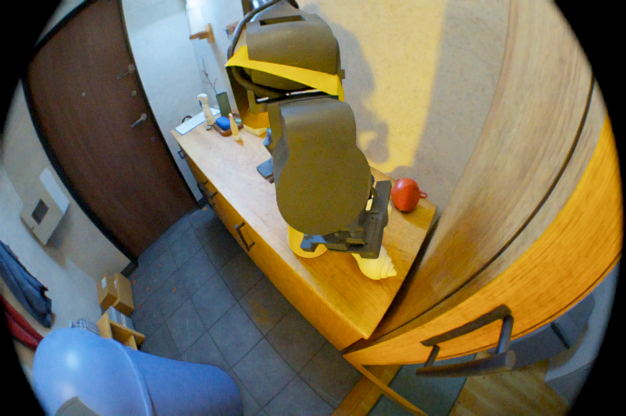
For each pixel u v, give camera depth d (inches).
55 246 20.44
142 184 47.32
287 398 31.78
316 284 14.31
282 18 4.58
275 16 4.54
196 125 37.17
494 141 6.24
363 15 11.57
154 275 50.86
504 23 3.58
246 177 22.87
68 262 25.41
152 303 44.76
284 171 3.55
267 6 4.78
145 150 43.54
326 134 3.31
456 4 5.60
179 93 41.39
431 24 8.35
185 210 66.10
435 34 8.72
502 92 5.73
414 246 15.55
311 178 3.76
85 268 33.03
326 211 4.31
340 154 3.59
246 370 35.64
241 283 49.40
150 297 45.94
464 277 4.61
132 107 33.72
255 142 28.21
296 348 38.86
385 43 12.31
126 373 10.05
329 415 28.97
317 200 4.09
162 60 31.71
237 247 56.60
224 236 59.42
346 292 13.74
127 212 45.89
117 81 25.73
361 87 17.17
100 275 39.24
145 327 39.71
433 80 11.51
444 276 6.74
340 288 13.97
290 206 4.03
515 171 3.28
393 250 15.53
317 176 3.76
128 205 45.42
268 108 4.29
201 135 33.15
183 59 36.28
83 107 19.94
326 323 22.57
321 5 13.07
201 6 22.87
